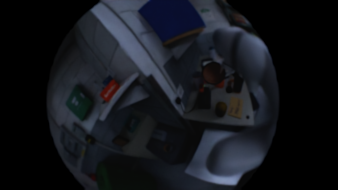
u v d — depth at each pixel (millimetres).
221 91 481
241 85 303
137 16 205
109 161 728
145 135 829
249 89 528
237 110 308
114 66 340
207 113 456
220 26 537
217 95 486
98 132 704
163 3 123
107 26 123
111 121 877
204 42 1062
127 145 681
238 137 56
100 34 150
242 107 295
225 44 64
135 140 722
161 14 197
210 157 82
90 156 490
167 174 770
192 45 859
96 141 641
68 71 285
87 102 539
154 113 724
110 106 218
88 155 467
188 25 214
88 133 576
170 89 442
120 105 300
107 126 823
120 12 115
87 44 213
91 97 651
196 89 662
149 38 298
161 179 728
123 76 391
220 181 139
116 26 154
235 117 303
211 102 487
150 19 238
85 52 333
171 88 447
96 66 475
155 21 246
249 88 522
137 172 774
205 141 420
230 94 412
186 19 187
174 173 742
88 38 165
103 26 111
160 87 375
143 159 1158
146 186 523
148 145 804
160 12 185
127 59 252
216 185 271
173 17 199
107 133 810
